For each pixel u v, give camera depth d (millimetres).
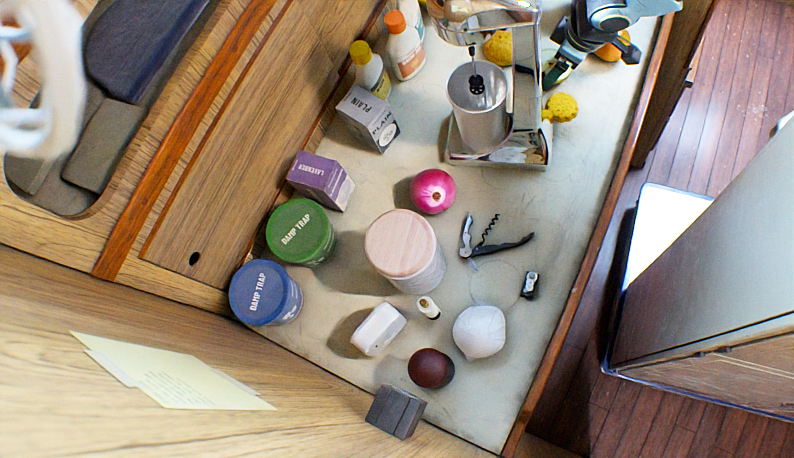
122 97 668
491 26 550
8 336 255
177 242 720
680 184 1614
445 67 960
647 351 937
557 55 771
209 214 763
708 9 921
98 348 329
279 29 746
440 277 812
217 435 290
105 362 308
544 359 729
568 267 794
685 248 852
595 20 642
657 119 1362
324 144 969
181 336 527
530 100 708
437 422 768
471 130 787
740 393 943
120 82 672
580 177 834
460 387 777
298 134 903
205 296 817
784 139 501
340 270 883
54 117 81
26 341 265
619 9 611
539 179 850
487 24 546
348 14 915
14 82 416
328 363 837
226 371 474
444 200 822
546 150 811
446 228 862
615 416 1449
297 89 849
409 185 902
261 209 885
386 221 725
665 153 1658
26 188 670
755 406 1118
